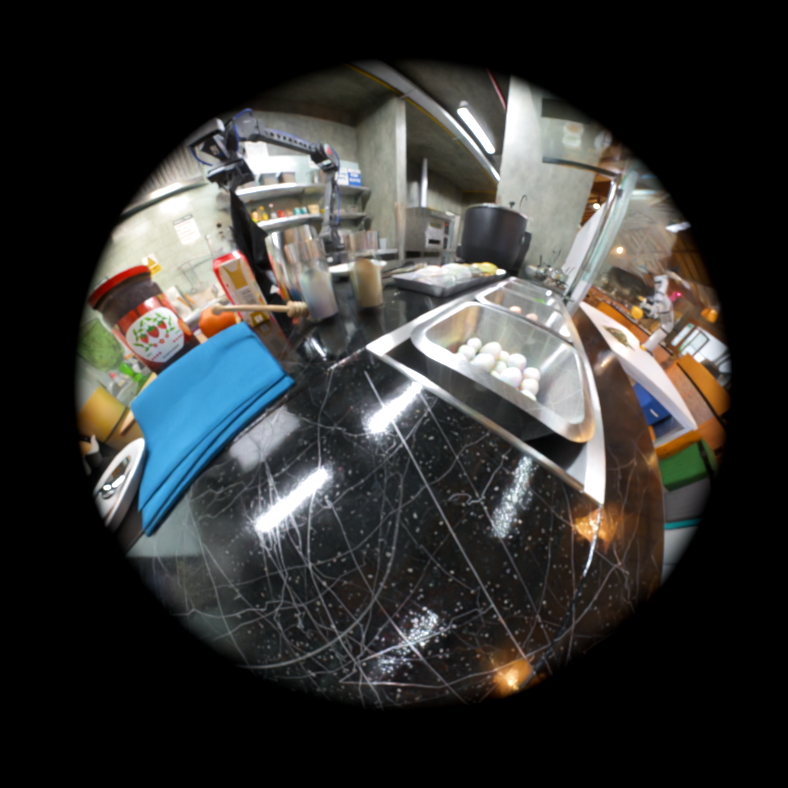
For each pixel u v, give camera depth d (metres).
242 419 0.073
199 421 0.064
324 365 0.109
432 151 1.158
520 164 0.391
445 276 0.212
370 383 0.096
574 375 0.103
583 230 0.563
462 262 0.625
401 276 0.246
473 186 2.316
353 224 1.548
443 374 0.133
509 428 0.115
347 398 0.089
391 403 0.086
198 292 0.737
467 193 2.745
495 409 0.114
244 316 0.155
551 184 0.379
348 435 0.074
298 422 0.077
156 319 0.055
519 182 0.502
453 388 0.137
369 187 1.163
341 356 0.115
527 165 0.370
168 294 0.465
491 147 0.772
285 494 0.052
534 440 0.158
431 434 0.074
